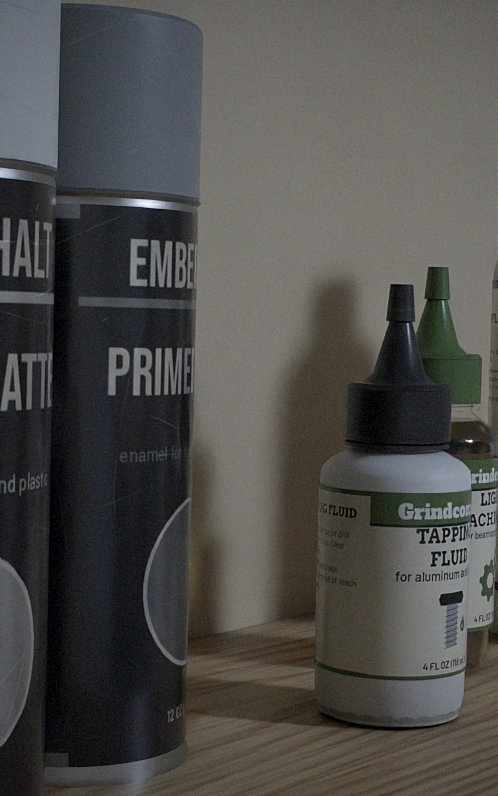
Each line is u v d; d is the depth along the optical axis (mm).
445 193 743
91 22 407
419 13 717
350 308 688
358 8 680
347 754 456
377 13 691
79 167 409
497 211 781
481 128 765
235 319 627
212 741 466
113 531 417
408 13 710
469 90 754
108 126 410
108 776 420
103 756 420
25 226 341
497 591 627
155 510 424
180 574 436
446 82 738
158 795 412
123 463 417
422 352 562
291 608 666
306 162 657
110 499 416
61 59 407
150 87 414
